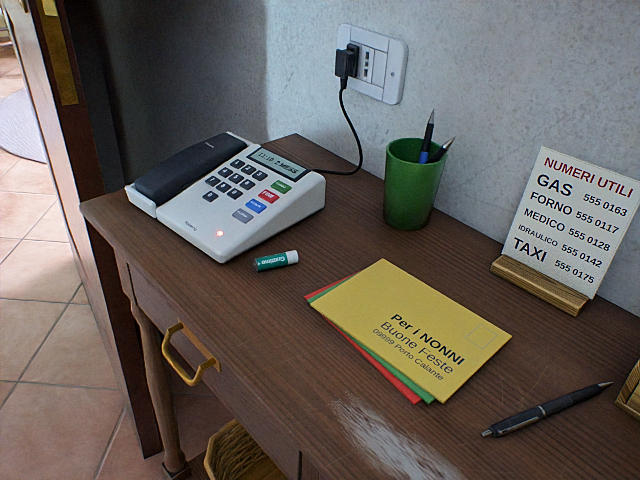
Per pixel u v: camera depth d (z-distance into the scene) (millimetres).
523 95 579
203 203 649
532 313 557
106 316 1054
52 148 1192
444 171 698
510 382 482
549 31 535
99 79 1487
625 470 418
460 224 686
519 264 600
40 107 1162
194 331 525
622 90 504
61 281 1772
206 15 988
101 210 681
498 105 605
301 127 893
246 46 928
